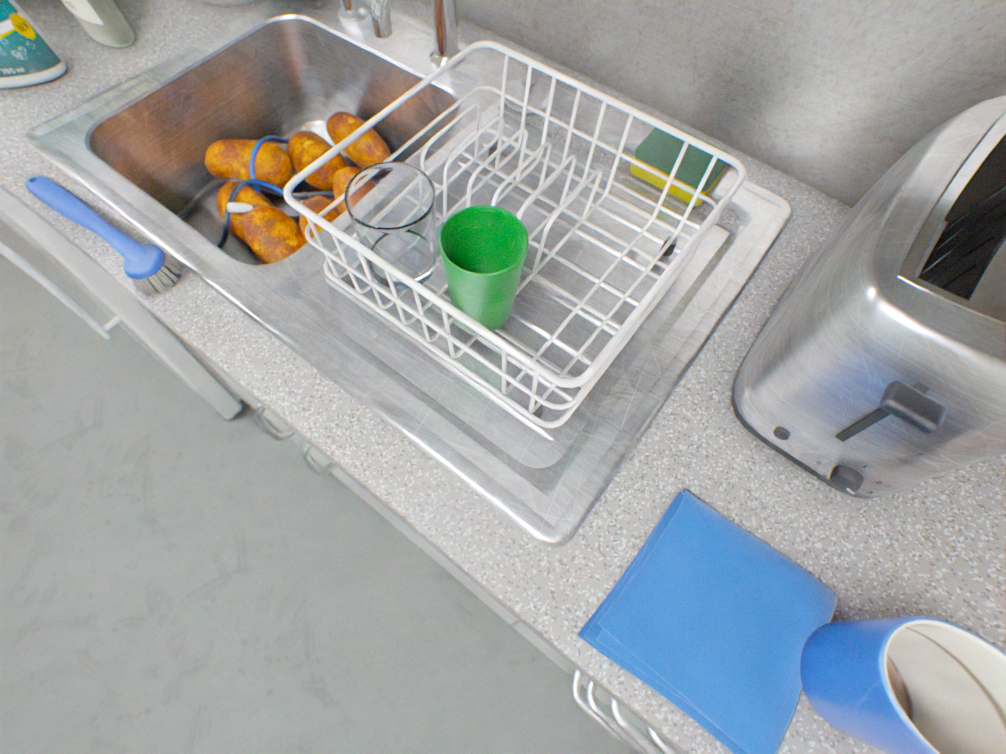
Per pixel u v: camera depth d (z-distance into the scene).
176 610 1.238
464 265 0.501
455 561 0.438
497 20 0.743
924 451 0.372
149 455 1.405
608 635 0.410
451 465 0.469
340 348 0.523
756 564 0.424
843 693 0.351
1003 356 0.312
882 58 0.511
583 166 0.647
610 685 0.399
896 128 0.540
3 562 1.282
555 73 0.530
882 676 0.320
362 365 0.515
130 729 1.134
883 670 0.321
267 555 1.297
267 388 0.505
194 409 1.466
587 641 0.412
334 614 1.241
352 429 0.488
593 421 0.496
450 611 1.247
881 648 0.326
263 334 0.532
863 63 0.520
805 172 0.627
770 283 0.570
